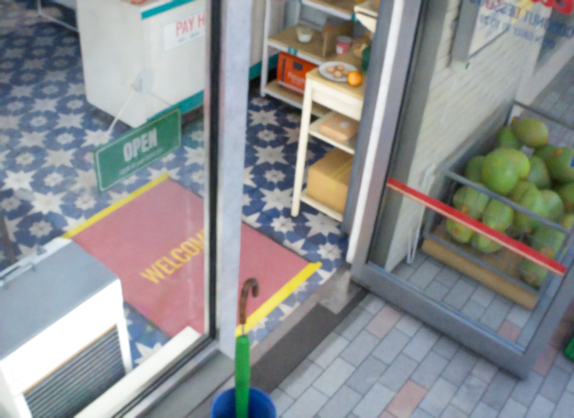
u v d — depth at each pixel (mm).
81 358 1791
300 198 3238
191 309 2777
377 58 2478
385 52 2373
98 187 1345
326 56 3808
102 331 1806
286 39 3978
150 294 2835
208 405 2001
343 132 2889
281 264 3024
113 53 3557
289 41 3956
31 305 1643
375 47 2424
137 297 2817
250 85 4318
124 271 2941
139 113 3664
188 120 3956
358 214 2864
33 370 1627
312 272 2996
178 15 3453
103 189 1360
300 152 3042
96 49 3655
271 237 3179
